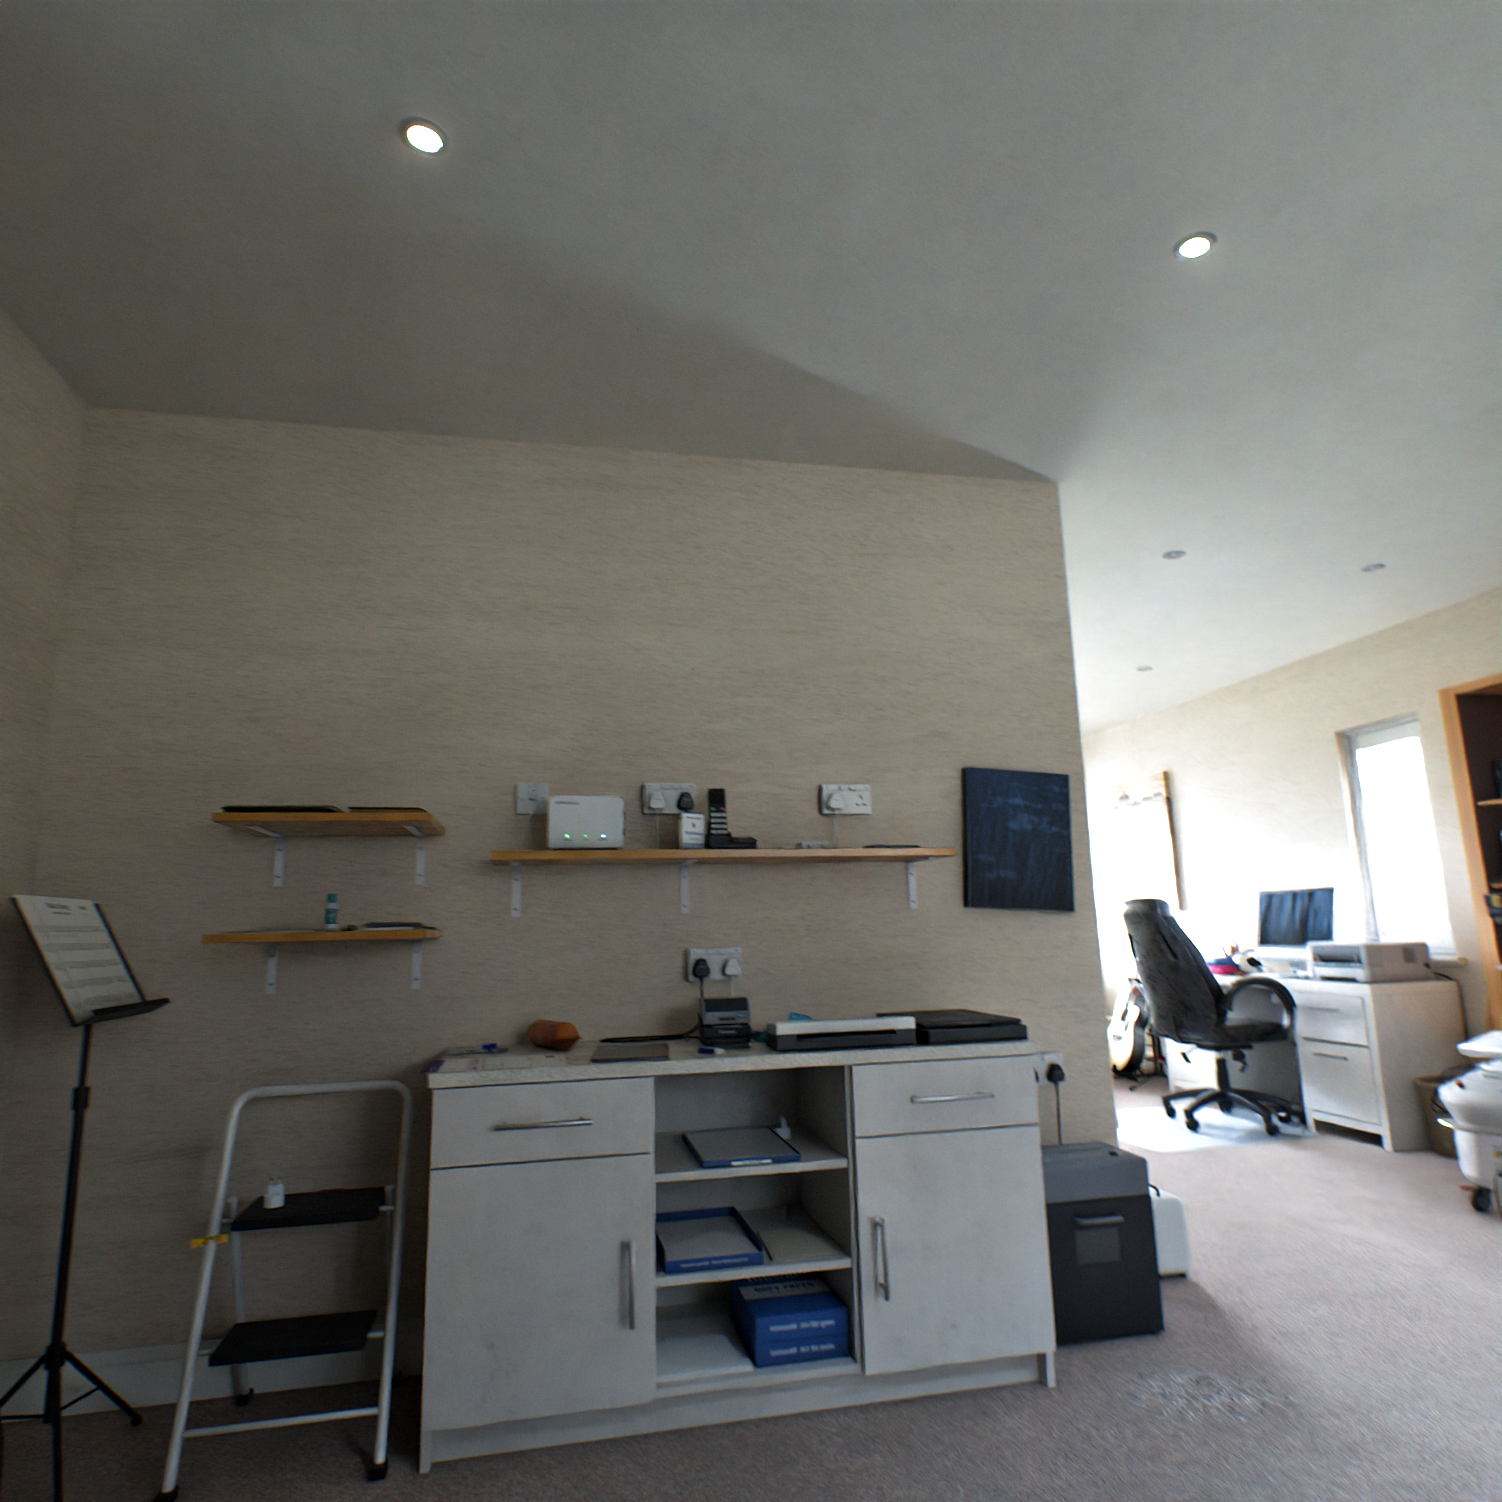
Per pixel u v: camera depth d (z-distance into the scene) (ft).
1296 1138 14.851
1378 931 16.357
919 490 10.122
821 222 6.510
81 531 8.309
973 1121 7.315
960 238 6.695
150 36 5.054
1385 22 5.153
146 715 8.142
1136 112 5.687
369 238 6.551
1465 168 6.180
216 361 7.893
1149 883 22.060
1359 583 13.893
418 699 8.638
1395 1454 6.127
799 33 5.130
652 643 9.195
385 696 8.583
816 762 9.316
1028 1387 7.133
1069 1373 7.338
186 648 8.309
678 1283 6.751
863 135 5.803
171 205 6.214
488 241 6.608
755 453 9.647
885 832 9.329
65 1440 6.722
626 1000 8.526
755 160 5.970
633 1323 6.431
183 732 8.178
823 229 6.575
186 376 8.091
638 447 9.469
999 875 9.350
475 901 8.416
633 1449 6.417
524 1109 6.669
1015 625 10.059
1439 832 15.076
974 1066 7.398
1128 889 22.848
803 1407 6.861
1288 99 5.624
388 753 8.496
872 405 8.813
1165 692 20.282
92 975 6.819
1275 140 5.918
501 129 5.693
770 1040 7.412
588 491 9.348
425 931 7.208
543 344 7.777
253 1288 7.527
